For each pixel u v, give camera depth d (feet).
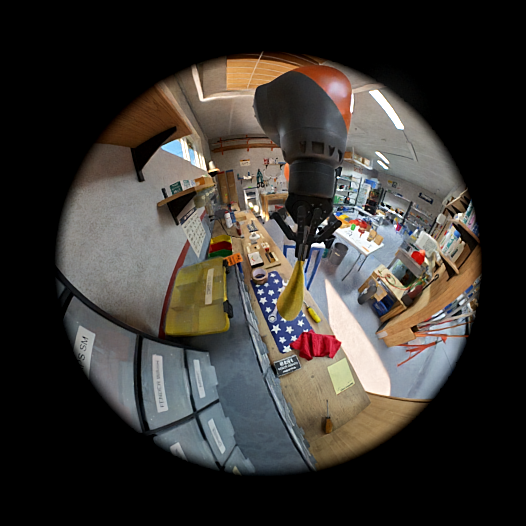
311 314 1.586
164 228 1.119
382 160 5.370
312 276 3.850
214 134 4.489
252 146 6.355
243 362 0.597
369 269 5.692
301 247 0.650
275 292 1.995
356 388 0.628
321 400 0.655
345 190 10.805
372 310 3.815
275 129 0.313
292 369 0.968
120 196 0.320
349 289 4.916
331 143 0.227
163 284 0.940
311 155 0.295
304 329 1.468
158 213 0.972
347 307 4.247
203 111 1.575
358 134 3.015
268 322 1.603
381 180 11.248
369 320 3.521
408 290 2.174
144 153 0.341
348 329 3.518
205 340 0.702
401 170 4.588
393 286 2.871
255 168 8.485
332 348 1.155
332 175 0.350
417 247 2.750
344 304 4.385
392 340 2.166
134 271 0.547
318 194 0.398
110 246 0.297
